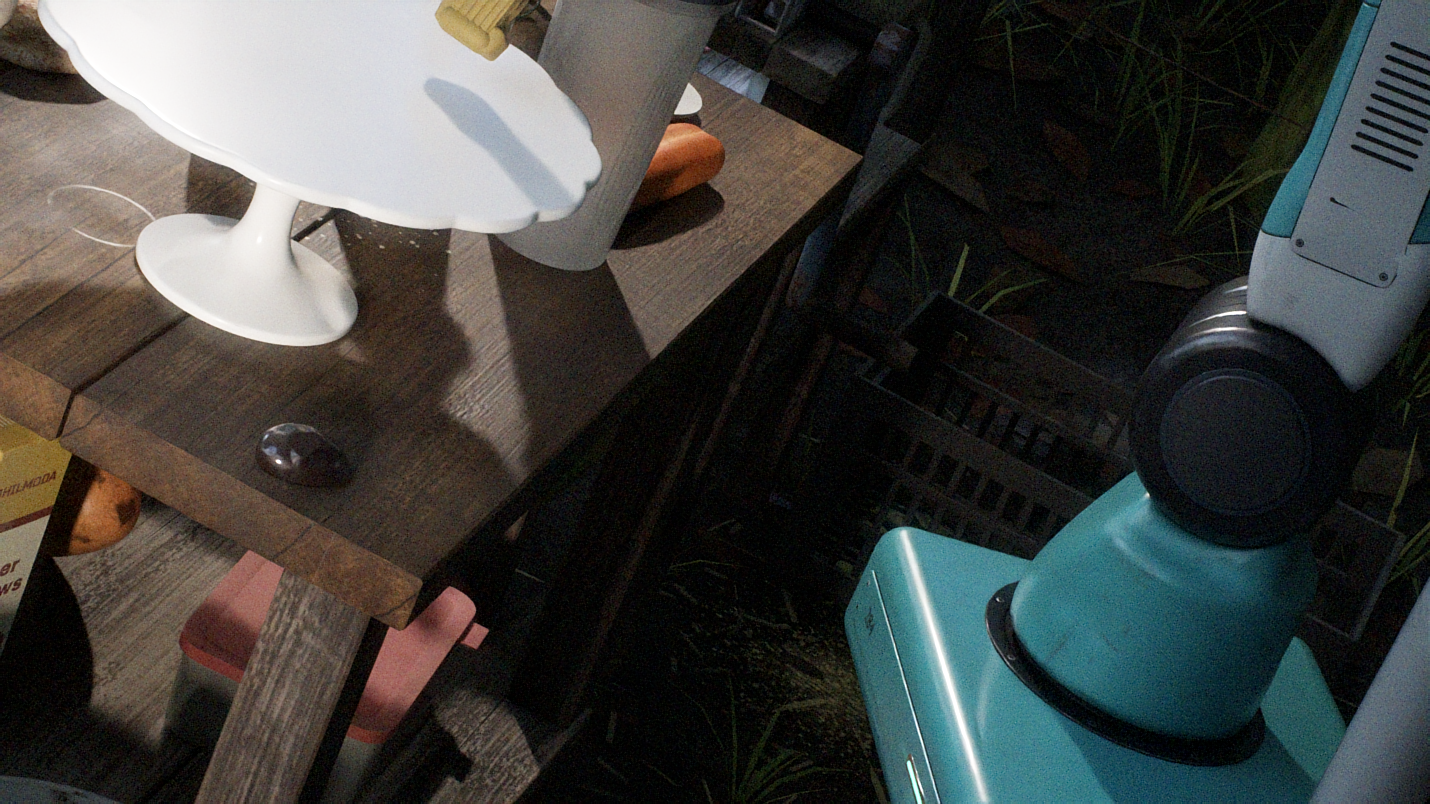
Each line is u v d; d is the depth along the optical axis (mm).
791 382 3861
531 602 3138
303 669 1771
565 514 3766
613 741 3429
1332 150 1873
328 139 1776
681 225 2176
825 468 3763
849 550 3906
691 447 2426
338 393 1841
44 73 2029
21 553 2197
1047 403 3982
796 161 2329
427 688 2489
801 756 3529
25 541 2193
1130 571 1947
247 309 1862
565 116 1909
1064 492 3684
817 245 3179
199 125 1736
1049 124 5041
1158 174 5045
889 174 3633
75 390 1751
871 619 2066
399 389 1869
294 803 1798
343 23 1905
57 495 2320
